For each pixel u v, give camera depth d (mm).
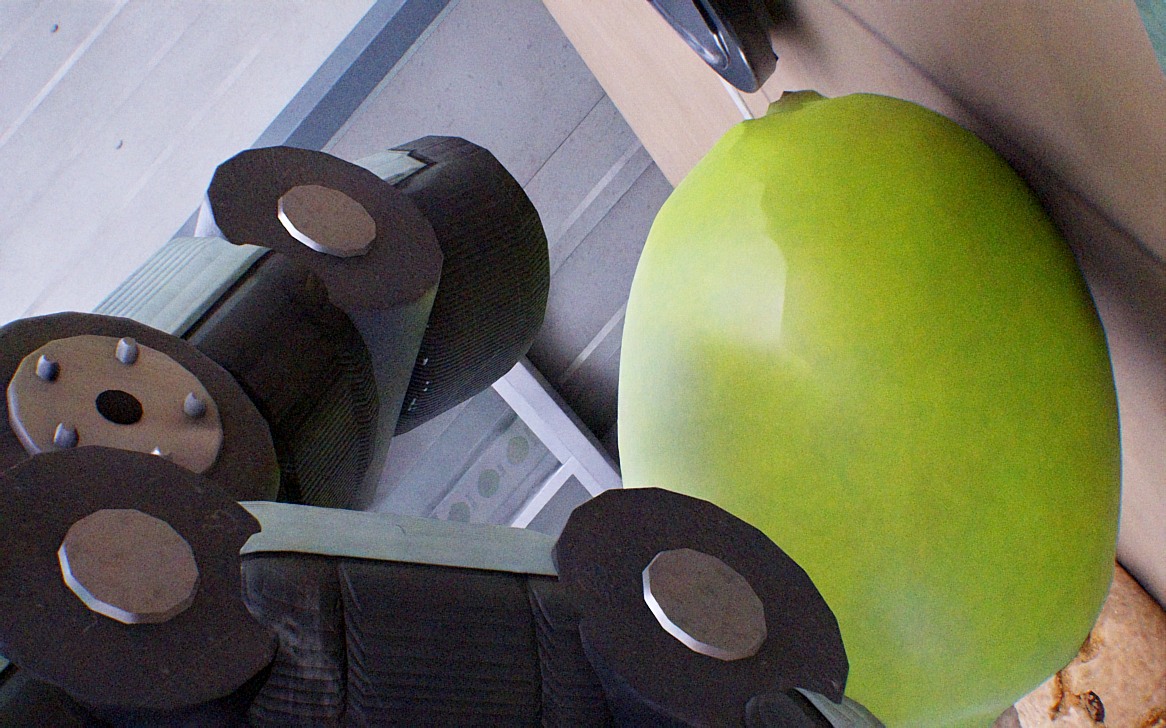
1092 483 218
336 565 124
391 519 133
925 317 211
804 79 321
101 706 109
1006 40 205
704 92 438
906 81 258
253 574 120
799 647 135
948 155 223
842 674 134
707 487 218
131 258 2618
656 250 232
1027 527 213
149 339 154
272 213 180
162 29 2849
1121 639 378
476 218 196
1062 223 239
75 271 2682
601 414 3040
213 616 117
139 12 2927
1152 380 257
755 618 134
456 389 196
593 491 3152
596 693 126
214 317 163
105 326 153
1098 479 219
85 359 148
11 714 106
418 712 120
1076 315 222
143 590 116
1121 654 378
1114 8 170
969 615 213
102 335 152
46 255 2745
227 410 151
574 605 129
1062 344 218
